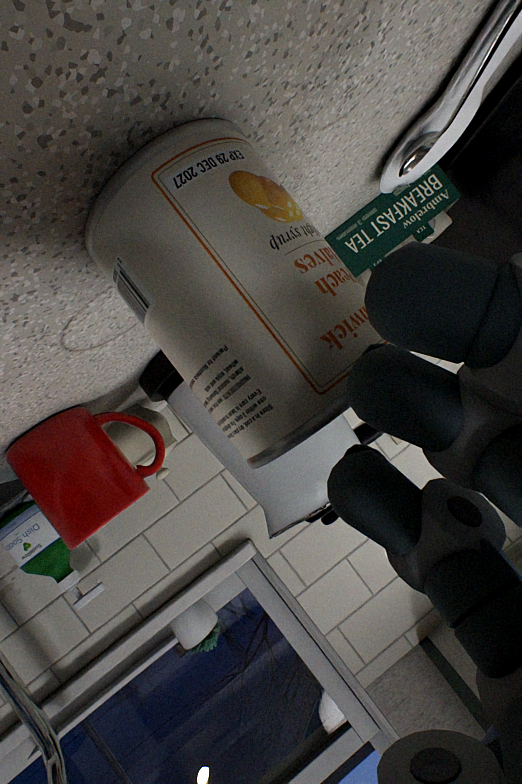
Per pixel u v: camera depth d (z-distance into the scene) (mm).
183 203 148
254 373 150
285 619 754
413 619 669
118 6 104
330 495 131
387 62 212
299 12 144
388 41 197
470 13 229
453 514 117
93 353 288
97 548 657
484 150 413
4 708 640
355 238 432
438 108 299
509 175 408
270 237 151
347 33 171
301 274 151
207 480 668
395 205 430
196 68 135
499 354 84
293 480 409
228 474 670
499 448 99
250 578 755
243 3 126
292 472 407
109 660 628
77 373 300
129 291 168
